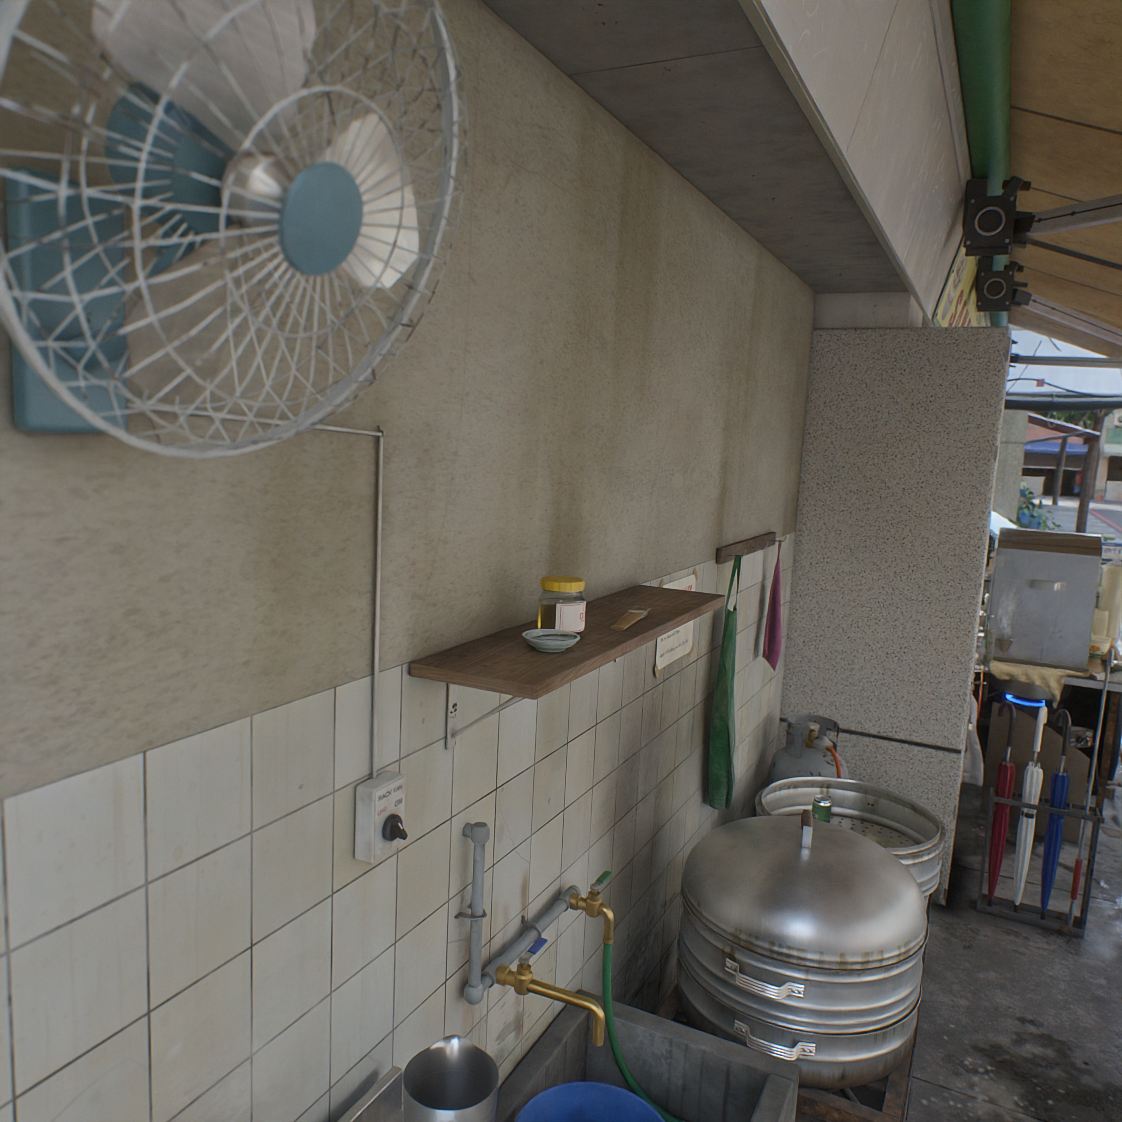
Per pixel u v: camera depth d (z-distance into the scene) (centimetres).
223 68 54.5
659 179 204.1
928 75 241.4
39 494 80.7
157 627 93.7
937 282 400.1
